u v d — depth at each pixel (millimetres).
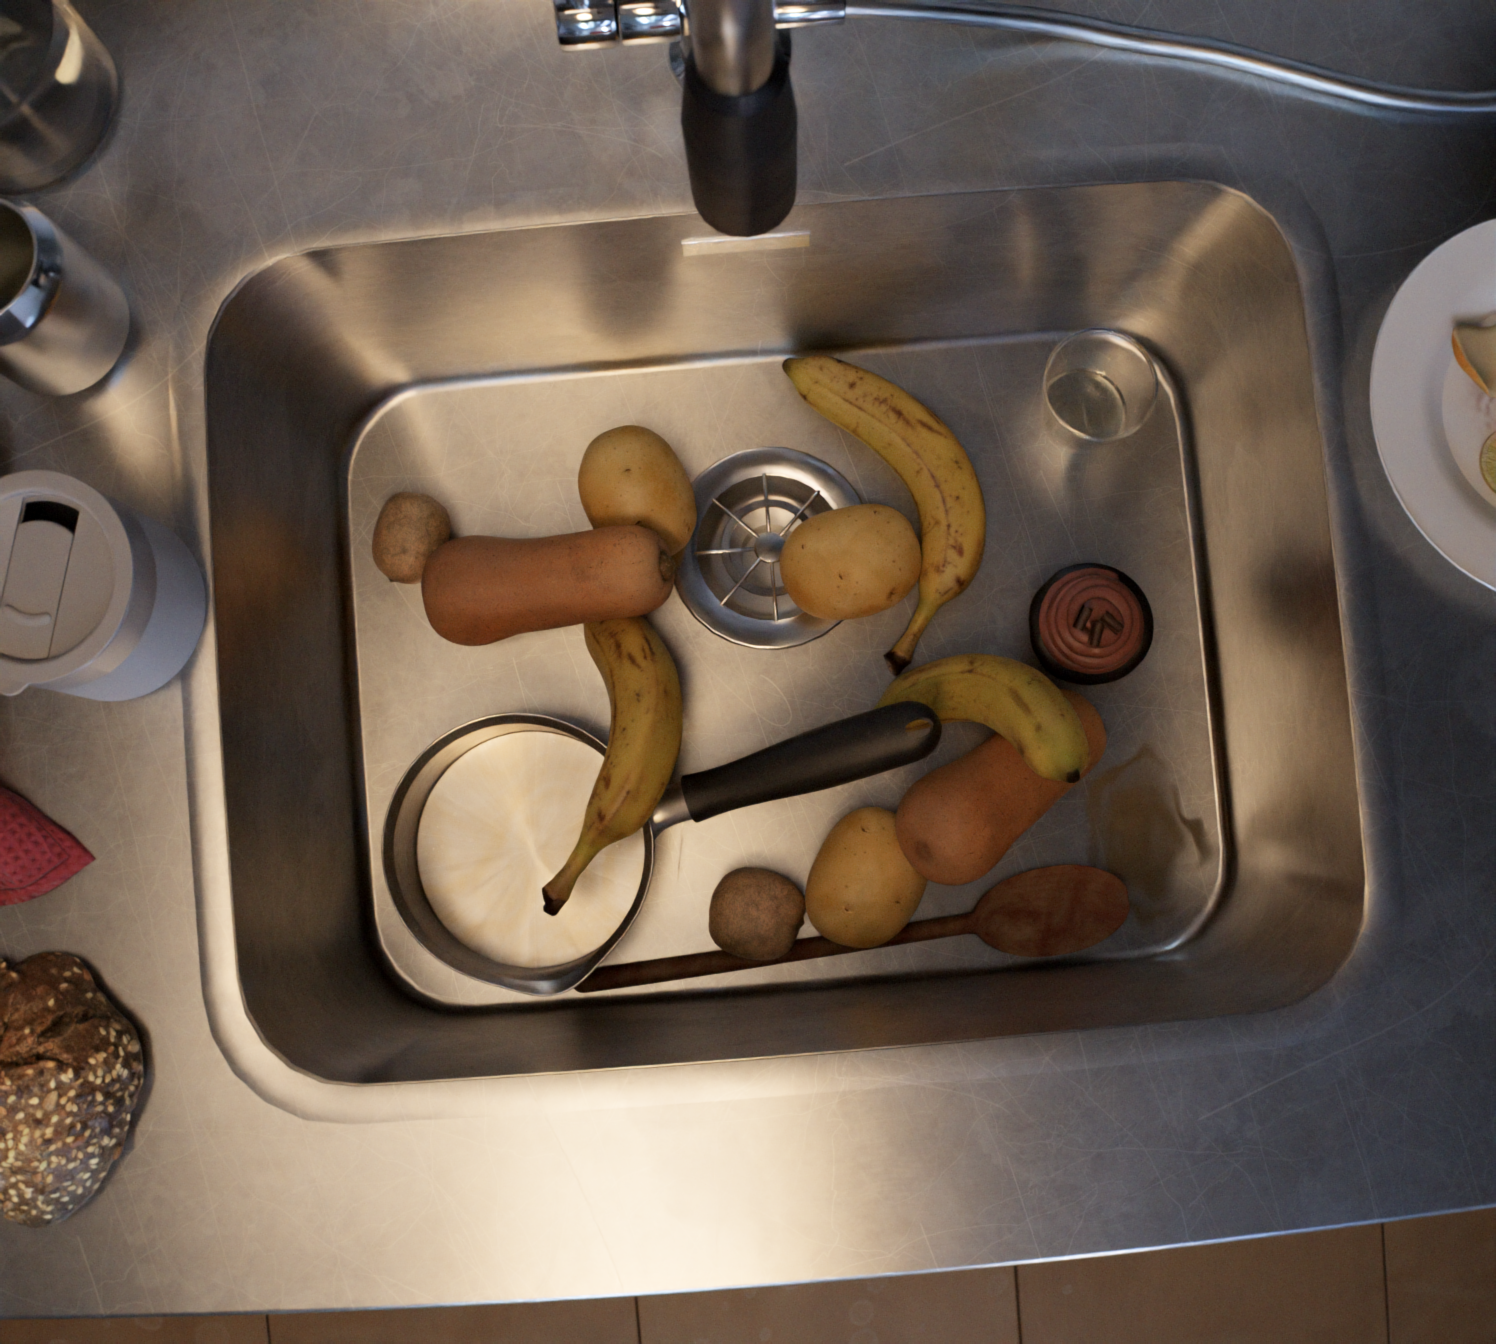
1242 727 1028
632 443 1033
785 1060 844
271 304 915
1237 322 971
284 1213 838
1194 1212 836
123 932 850
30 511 790
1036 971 1053
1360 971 845
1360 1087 841
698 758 1076
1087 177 880
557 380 1096
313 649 1014
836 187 879
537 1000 1064
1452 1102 840
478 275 935
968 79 884
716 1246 836
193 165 882
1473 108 872
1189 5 887
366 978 1030
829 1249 836
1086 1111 841
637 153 881
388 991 1046
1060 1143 839
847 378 1061
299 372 990
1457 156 880
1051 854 1070
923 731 1077
